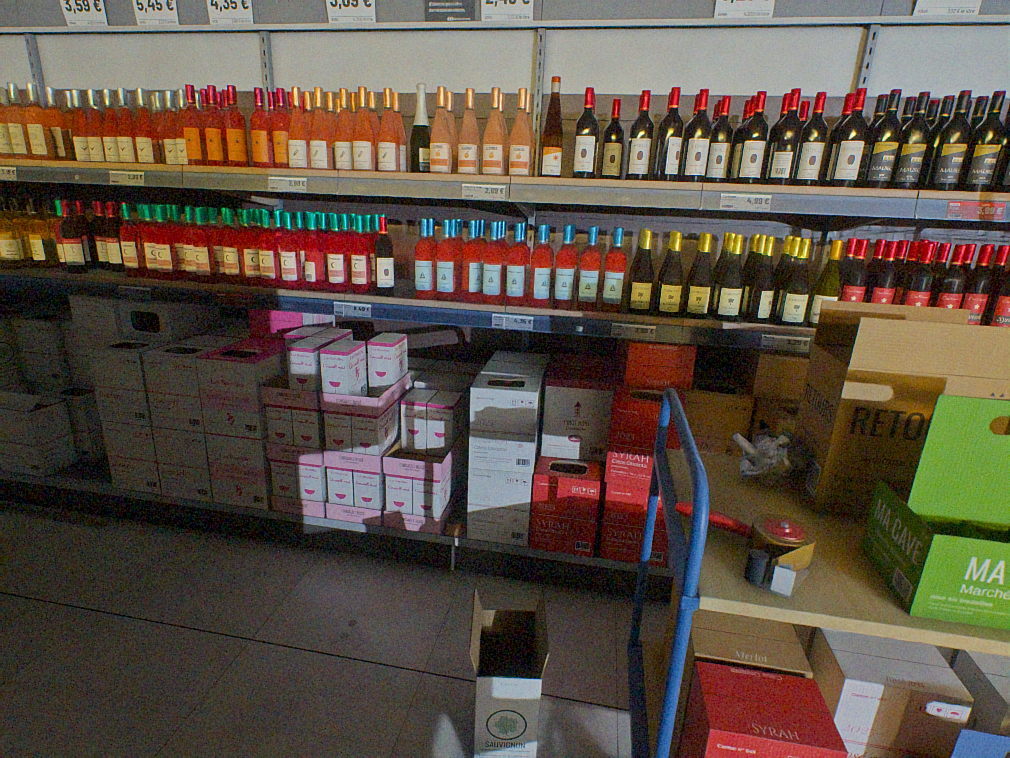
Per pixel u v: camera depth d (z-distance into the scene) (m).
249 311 2.410
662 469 1.355
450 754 1.488
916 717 1.138
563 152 2.404
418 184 1.928
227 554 2.265
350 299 2.107
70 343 2.653
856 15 2.039
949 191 1.652
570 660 1.810
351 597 2.052
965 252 1.752
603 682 1.732
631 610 2.045
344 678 1.708
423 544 2.217
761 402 1.909
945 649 1.296
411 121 2.483
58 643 1.794
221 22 2.455
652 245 2.447
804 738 1.008
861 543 1.056
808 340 1.842
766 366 1.922
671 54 2.229
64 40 2.675
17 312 2.856
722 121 1.877
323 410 2.165
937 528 0.929
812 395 1.243
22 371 2.724
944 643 0.855
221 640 1.832
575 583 2.139
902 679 1.146
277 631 1.879
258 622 1.915
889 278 1.825
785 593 0.915
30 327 2.635
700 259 1.933
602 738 1.550
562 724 1.587
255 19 2.432
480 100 2.406
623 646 1.876
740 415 1.962
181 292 2.228
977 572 0.846
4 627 1.849
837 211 1.712
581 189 1.835
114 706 1.585
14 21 2.636
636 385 2.028
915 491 0.918
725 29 2.171
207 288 2.206
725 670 1.150
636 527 1.998
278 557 2.259
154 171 2.096
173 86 2.641
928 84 2.103
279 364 2.263
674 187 1.785
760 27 2.149
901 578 0.916
